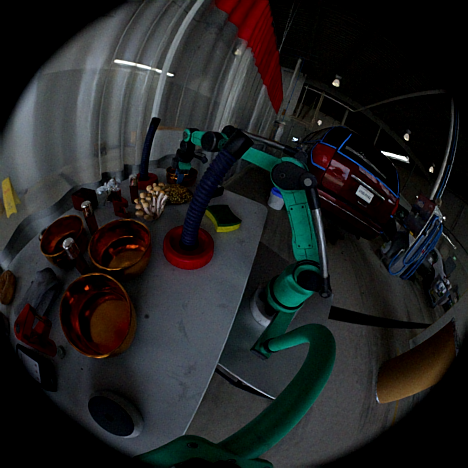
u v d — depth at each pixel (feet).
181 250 0.915
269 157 0.873
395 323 3.125
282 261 1.903
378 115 13.969
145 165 1.385
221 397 1.438
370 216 5.636
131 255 0.804
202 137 0.997
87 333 0.341
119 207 0.984
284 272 1.045
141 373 0.340
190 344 0.543
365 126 22.885
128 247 0.839
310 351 0.277
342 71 8.258
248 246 1.205
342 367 2.011
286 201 0.838
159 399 0.268
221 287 0.852
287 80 17.295
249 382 0.718
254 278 1.574
